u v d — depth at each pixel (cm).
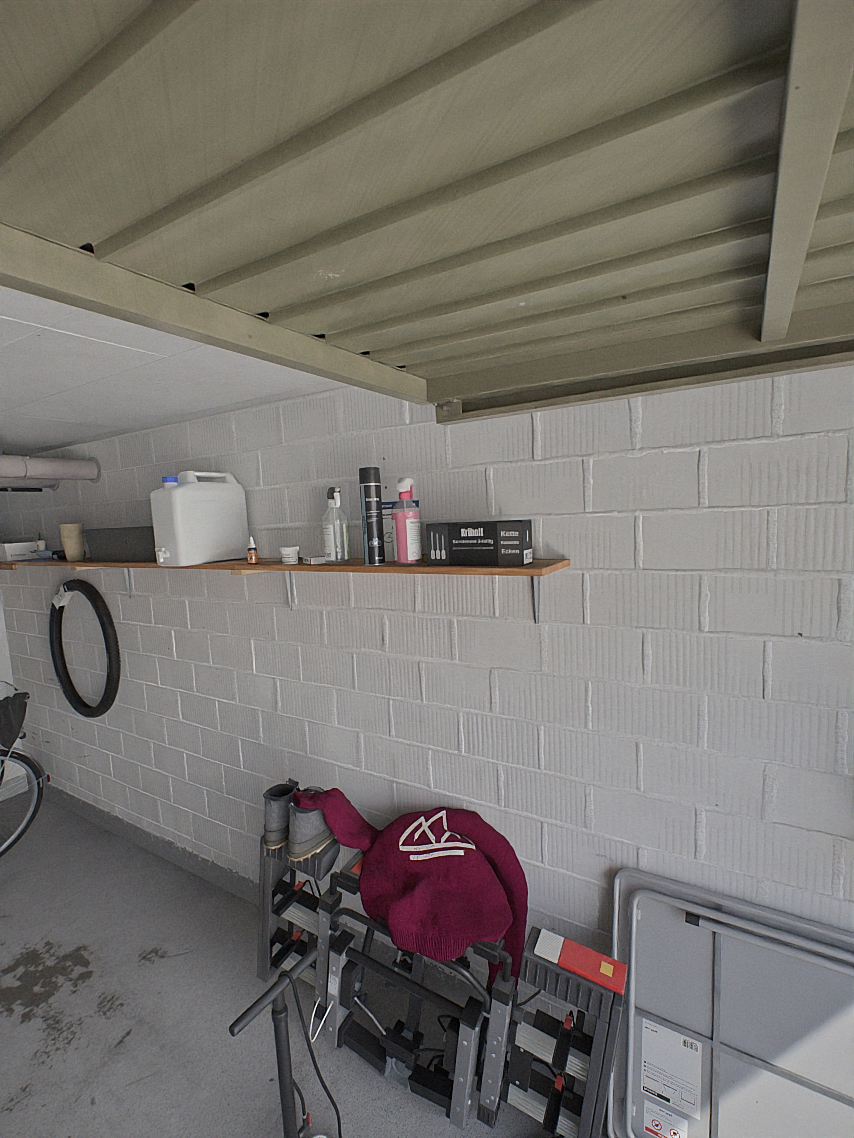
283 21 36.3
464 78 39.5
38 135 43.8
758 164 52.6
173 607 257.0
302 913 179.6
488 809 177.5
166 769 278.0
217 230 62.7
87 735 319.3
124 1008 200.6
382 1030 165.6
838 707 123.7
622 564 145.3
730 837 139.5
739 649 133.1
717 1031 139.1
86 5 34.7
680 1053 143.9
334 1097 166.2
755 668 131.8
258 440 212.8
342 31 37.2
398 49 38.8
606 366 115.5
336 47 38.5
